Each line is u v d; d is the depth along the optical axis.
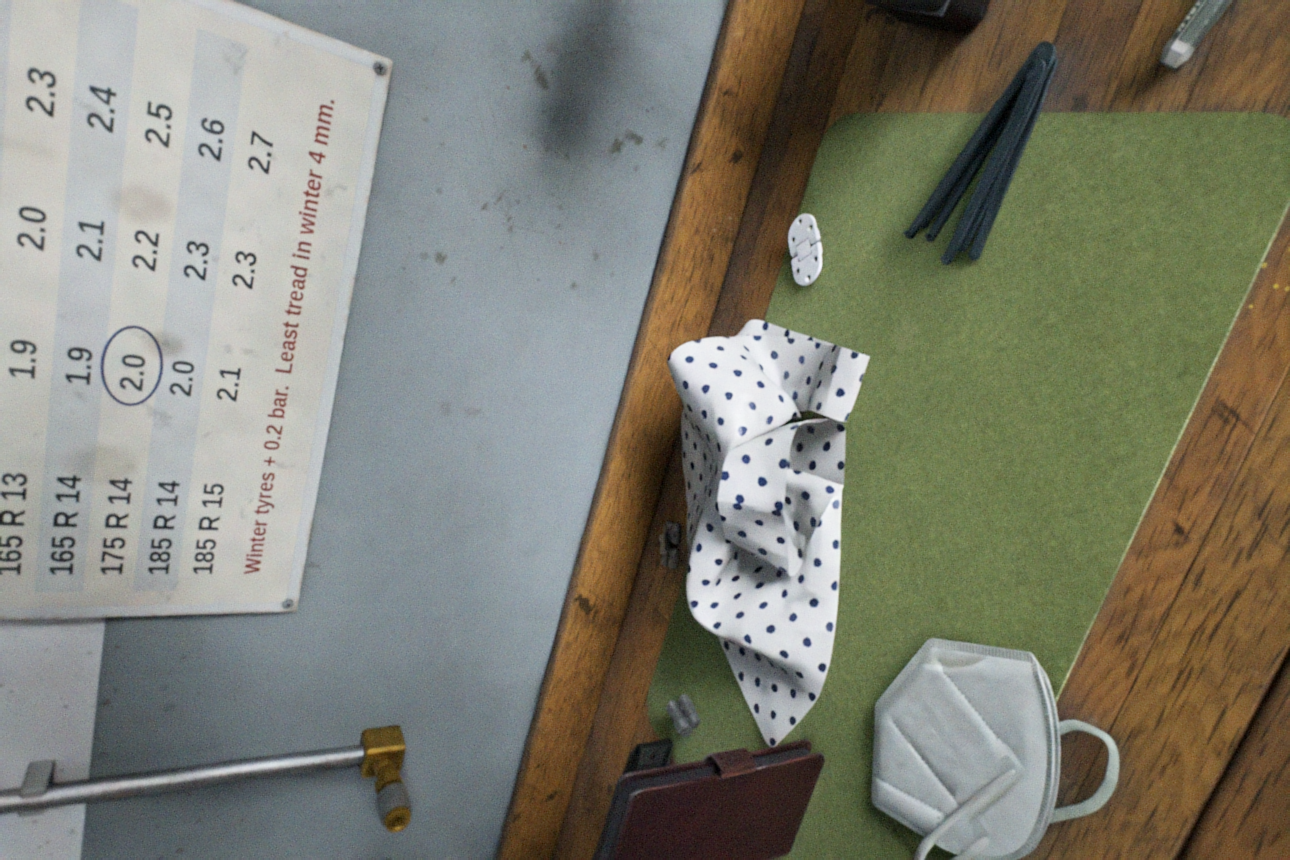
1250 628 0.328
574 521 0.724
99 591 0.530
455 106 0.541
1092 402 0.393
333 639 0.640
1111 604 0.377
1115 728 0.369
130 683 0.569
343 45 0.489
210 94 0.463
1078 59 0.423
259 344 0.526
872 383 0.522
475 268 0.590
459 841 0.795
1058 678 0.392
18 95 0.420
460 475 0.646
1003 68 0.463
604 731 0.785
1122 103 0.399
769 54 0.629
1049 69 0.424
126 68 0.439
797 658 0.526
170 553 0.544
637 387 0.680
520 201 0.589
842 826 0.502
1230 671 0.332
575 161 0.600
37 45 0.417
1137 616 0.366
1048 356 0.416
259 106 0.478
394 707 0.695
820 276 0.577
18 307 0.452
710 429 0.558
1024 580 0.414
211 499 0.546
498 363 0.627
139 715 0.580
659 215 0.655
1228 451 0.342
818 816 0.521
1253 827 0.319
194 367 0.511
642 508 0.733
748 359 0.574
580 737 0.801
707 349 0.573
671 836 0.461
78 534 0.511
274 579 0.590
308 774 0.674
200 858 0.650
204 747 0.616
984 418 0.445
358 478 0.602
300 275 0.523
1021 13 0.457
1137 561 0.369
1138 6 0.398
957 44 0.495
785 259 0.615
